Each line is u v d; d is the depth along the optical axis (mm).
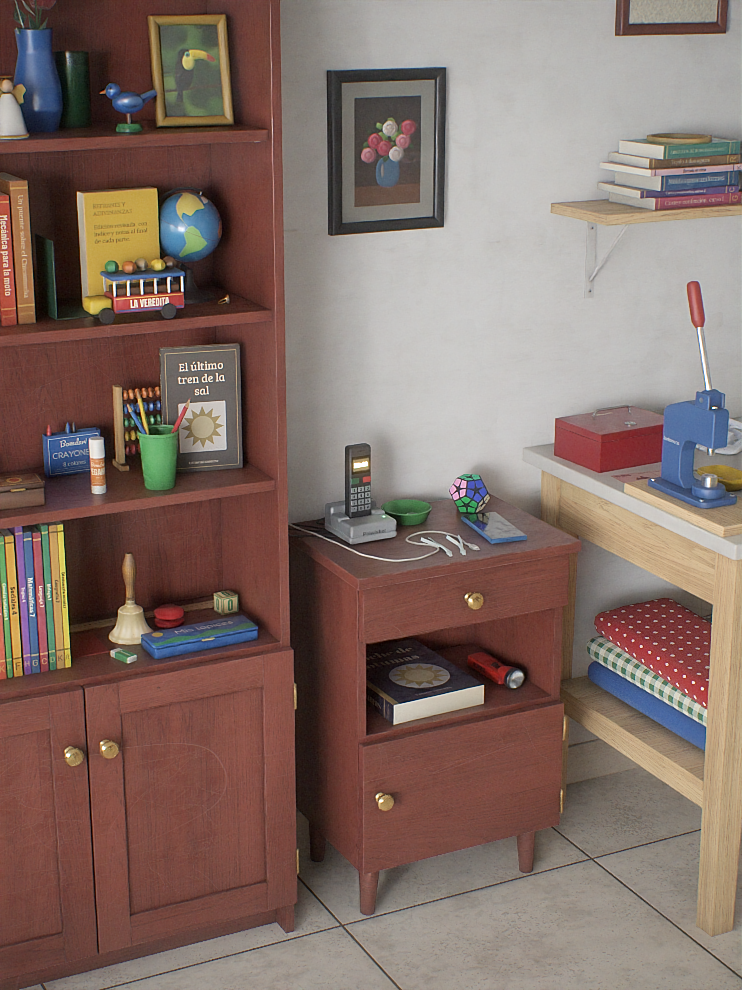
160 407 3047
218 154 3013
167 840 3053
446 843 3279
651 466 3400
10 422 3011
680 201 3330
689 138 3423
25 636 2899
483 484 3358
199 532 3236
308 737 3358
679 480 3157
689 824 3650
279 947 3195
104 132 2755
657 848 3551
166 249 2929
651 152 3309
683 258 3595
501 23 3255
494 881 3424
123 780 2971
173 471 2925
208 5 2961
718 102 3528
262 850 3151
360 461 3204
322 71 3117
